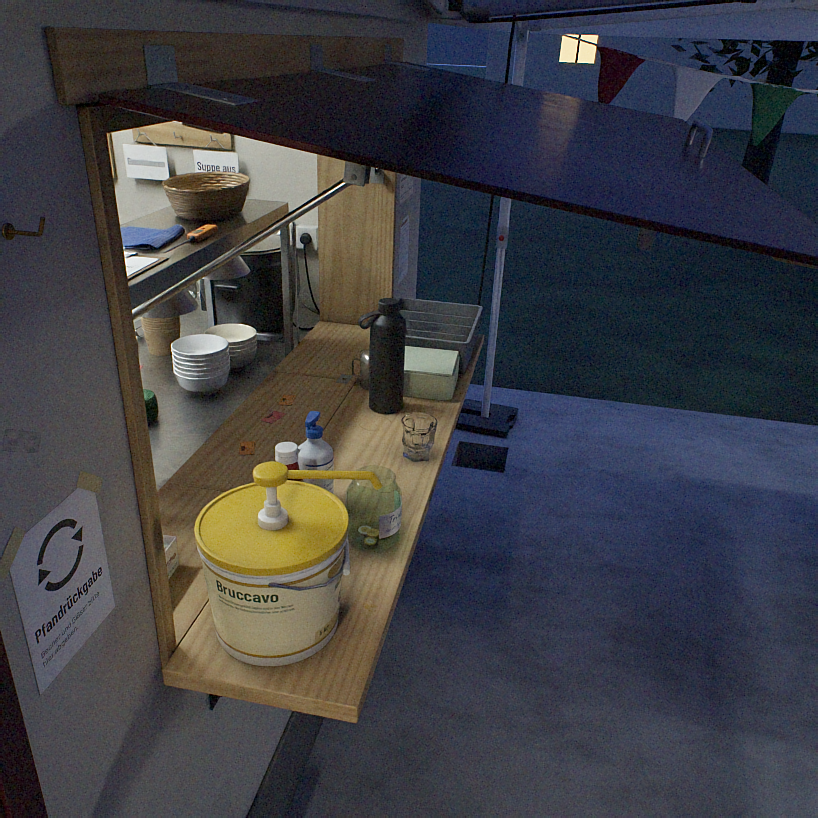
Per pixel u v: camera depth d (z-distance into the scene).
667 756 2.118
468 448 3.721
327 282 2.381
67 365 0.810
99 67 0.784
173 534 1.389
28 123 0.710
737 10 2.902
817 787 2.056
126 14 0.839
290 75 1.243
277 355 2.302
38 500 0.792
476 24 2.115
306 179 2.535
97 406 0.874
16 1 0.679
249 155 2.541
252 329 2.204
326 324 2.422
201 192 1.771
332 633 1.162
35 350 0.757
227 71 1.066
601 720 2.217
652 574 2.834
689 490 3.382
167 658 1.119
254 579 1.016
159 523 1.035
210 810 1.409
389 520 1.335
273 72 1.226
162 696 1.144
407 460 1.663
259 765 1.669
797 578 2.852
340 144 0.767
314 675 1.098
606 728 2.193
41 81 0.721
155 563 1.040
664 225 0.705
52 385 0.790
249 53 1.129
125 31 0.821
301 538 1.074
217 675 1.092
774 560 2.945
